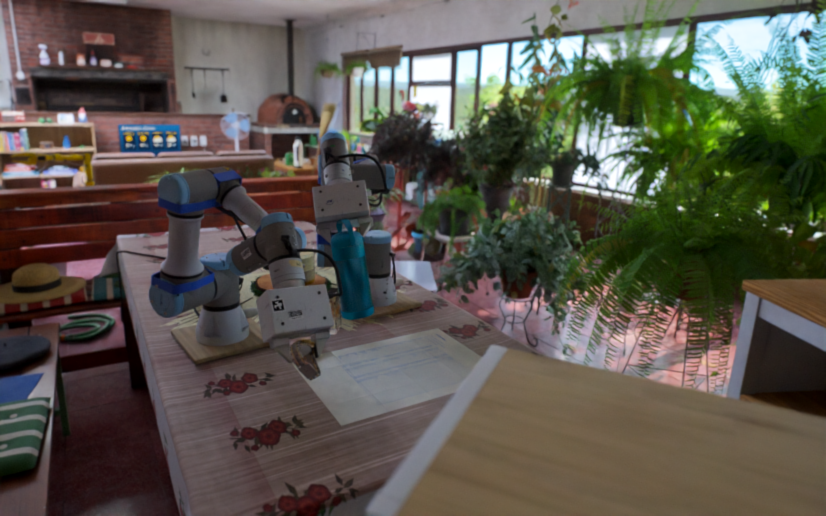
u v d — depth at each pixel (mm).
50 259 2681
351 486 867
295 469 910
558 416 493
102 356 2533
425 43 7207
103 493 1912
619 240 2198
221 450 953
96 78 8727
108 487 1943
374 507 378
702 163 2781
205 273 1258
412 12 7399
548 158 3627
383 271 1588
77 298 2415
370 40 8516
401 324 1506
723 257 1920
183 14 9437
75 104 9182
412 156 4843
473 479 408
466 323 1521
